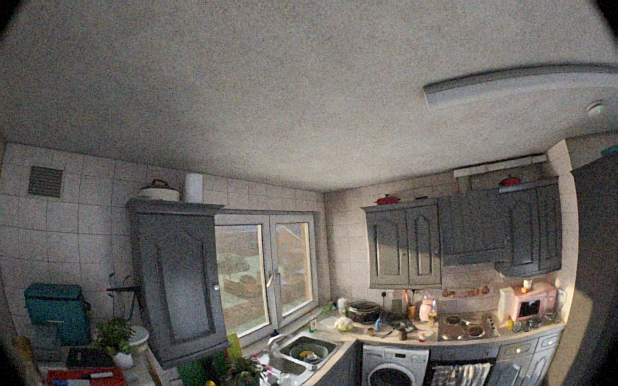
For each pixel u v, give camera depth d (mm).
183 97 494
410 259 1641
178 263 799
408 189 2012
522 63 296
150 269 682
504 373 676
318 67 453
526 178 1257
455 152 1148
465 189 1517
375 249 1847
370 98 596
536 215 993
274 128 774
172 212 818
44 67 139
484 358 865
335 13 292
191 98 508
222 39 328
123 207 837
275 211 1994
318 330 1774
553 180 889
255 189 1693
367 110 672
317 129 811
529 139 818
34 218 365
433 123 757
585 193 488
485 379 768
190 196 977
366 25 319
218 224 1444
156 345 588
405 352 1249
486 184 1528
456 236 1363
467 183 1517
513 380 579
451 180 1751
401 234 1720
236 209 1596
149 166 994
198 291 847
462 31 280
